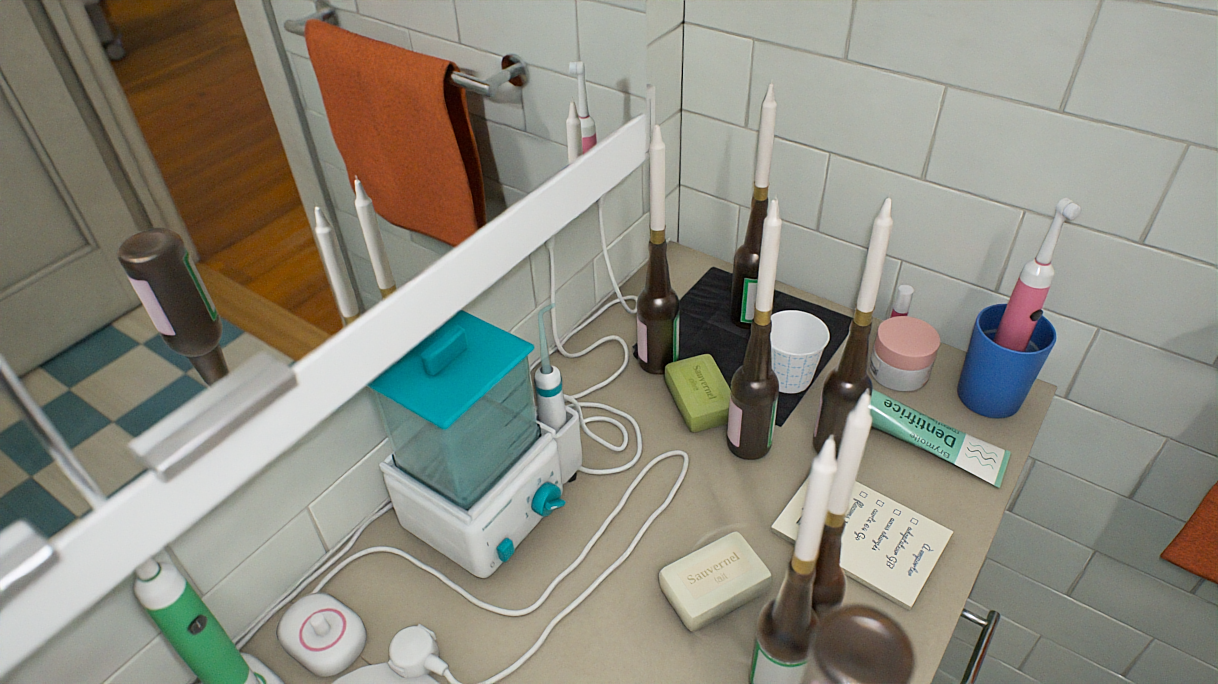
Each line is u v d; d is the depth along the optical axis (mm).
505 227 491
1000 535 1068
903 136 832
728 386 838
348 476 723
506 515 685
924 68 780
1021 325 770
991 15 720
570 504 771
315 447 675
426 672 651
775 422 836
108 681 590
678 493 776
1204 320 764
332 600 681
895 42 782
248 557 661
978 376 810
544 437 706
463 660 662
